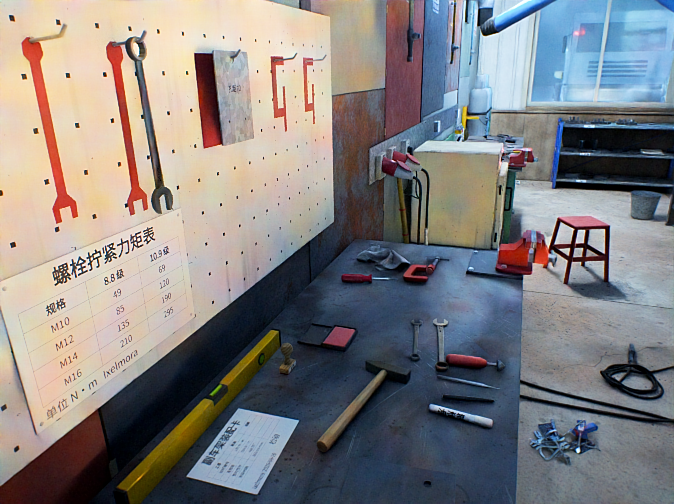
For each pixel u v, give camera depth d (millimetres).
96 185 833
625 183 6386
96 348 866
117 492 832
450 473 915
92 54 796
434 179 3147
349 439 1017
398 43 2718
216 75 1040
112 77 840
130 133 892
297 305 1606
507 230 3849
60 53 741
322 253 1944
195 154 1080
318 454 979
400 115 2934
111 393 915
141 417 1034
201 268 1146
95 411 911
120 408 972
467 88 6118
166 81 968
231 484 909
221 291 1237
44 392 774
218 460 966
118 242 890
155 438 1029
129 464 961
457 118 5485
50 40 723
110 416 948
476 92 5734
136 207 927
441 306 1580
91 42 792
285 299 1658
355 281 1763
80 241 813
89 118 804
